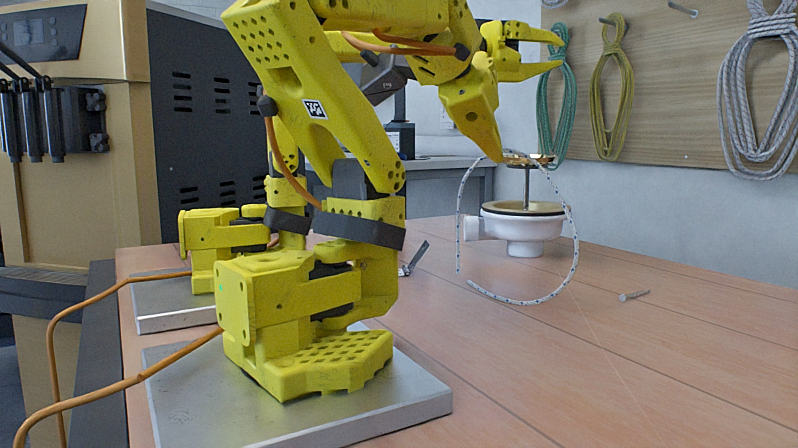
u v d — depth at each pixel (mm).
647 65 1744
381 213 351
